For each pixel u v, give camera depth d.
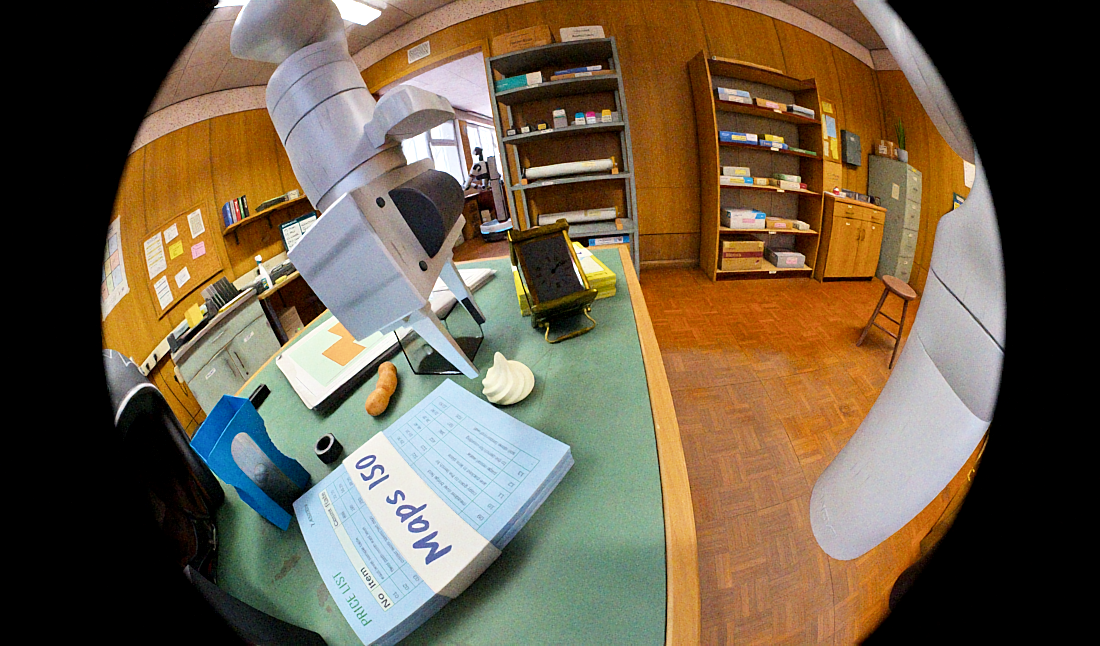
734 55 1.332
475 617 0.095
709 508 0.680
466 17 1.433
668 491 0.162
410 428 0.212
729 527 0.595
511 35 1.307
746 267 1.932
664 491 0.163
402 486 0.160
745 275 1.968
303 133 0.094
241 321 1.046
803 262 1.815
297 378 0.315
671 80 1.600
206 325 0.761
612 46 1.256
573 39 1.316
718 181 1.640
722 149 1.788
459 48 1.608
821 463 0.629
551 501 0.172
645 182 2.072
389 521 0.133
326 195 0.121
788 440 0.783
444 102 0.139
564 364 0.307
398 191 0.131
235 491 0.127
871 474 0.059
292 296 1.929
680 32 1.341
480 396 0.279
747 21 1.081
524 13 1.419
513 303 0.457
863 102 0.996
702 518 0.657
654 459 0.188
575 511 0.163
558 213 2.156
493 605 0.104
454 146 5.527
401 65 1.686
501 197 3.933
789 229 1.737
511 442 0.193
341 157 0.112
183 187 0.541
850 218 1.380
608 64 1.617
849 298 1.449
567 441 0.218
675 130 1.813
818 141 1.287
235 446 0.102
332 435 0.215
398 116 0.098
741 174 1.619
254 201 1.406
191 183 0.623
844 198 1.349
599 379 0.278
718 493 0.716
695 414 1.041
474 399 0.237
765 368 1.152
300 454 0.204
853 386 0.835
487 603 0.105
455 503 0.150
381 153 0.130
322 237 0.105
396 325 0.144
